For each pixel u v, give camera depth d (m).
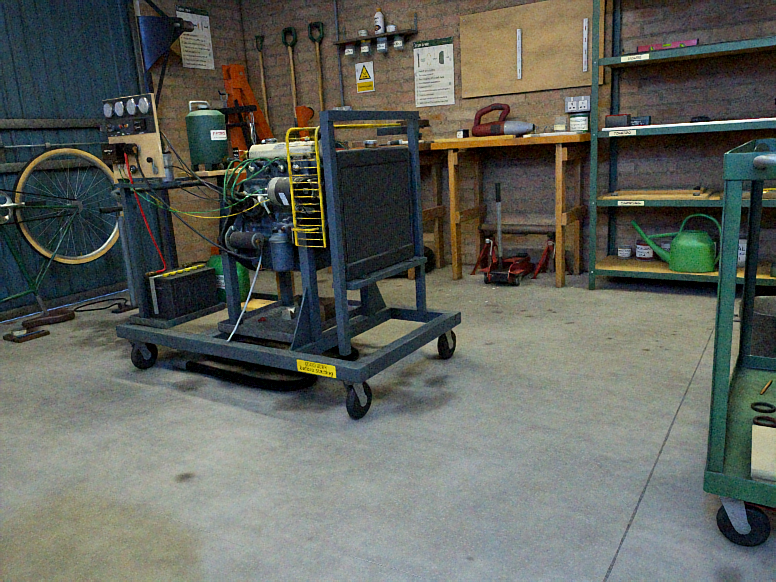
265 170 2.334
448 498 1.569
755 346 2.026
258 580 1.315
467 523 1.463
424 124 3.944
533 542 1.380
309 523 1.502
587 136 3.429
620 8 3.486
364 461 1.777
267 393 2.314
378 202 2.165
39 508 1.642
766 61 3.179
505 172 4.071
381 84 4.422
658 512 1.458
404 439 1.892
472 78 4.027
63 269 3.901
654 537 1.371
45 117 3.737
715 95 3.334
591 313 3.052
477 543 1.389
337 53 4.538
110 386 2.487
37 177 3.713
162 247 4.481
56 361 2.840
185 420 2.125
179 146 4.572
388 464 1.752
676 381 2.188
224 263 2.414
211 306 2.712
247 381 2.379
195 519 1.548
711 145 3.398
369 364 1.970
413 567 1.324
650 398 2.066
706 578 1.239
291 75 4.759
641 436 1.818
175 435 2.017
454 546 1.384
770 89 3.196
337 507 1.560
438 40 4.107
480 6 3.912
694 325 2.775
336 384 2.358
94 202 4.038
